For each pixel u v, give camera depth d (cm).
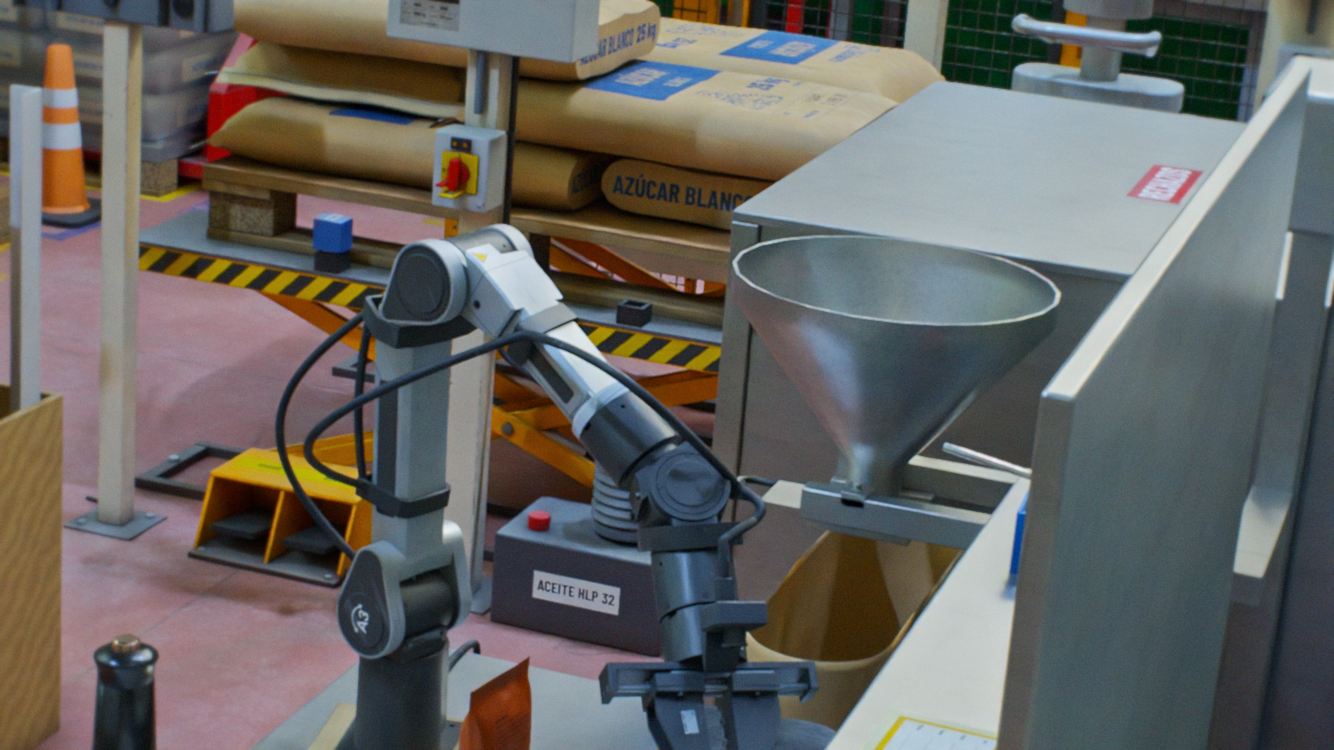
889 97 496.6
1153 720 161.5
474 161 428.0
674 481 178.7
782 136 447.9
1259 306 183.1
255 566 464.2
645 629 441.0
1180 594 164.1
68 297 621.1
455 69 483.2
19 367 373.7
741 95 467.2
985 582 181.0
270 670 424.6
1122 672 140.2
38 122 366.6
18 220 372.6
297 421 546.4
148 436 530.0
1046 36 492.5
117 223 462.2
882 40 740.0
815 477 274.3
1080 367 110.1
